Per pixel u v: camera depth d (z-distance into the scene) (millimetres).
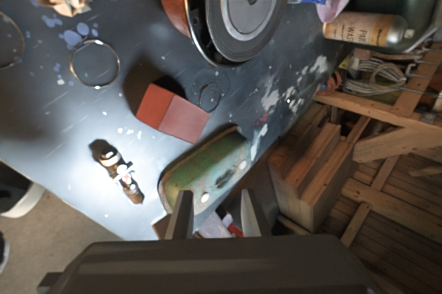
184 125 327
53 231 1163
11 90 224
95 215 339
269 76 524
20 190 806
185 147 419
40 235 1125
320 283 77
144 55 304
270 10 299
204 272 79
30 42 221
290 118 680
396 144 2571
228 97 452
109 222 361
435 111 4052
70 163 288
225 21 255
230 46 278
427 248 2949
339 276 79
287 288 75
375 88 2357
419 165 3583
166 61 329
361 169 3766
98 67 270
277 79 553
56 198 1114
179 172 414
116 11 262
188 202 139
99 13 252
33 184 855
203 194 423
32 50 224
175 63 341
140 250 86
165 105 299
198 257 84
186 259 83
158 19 299
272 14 307
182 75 357
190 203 140
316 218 2986
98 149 306
